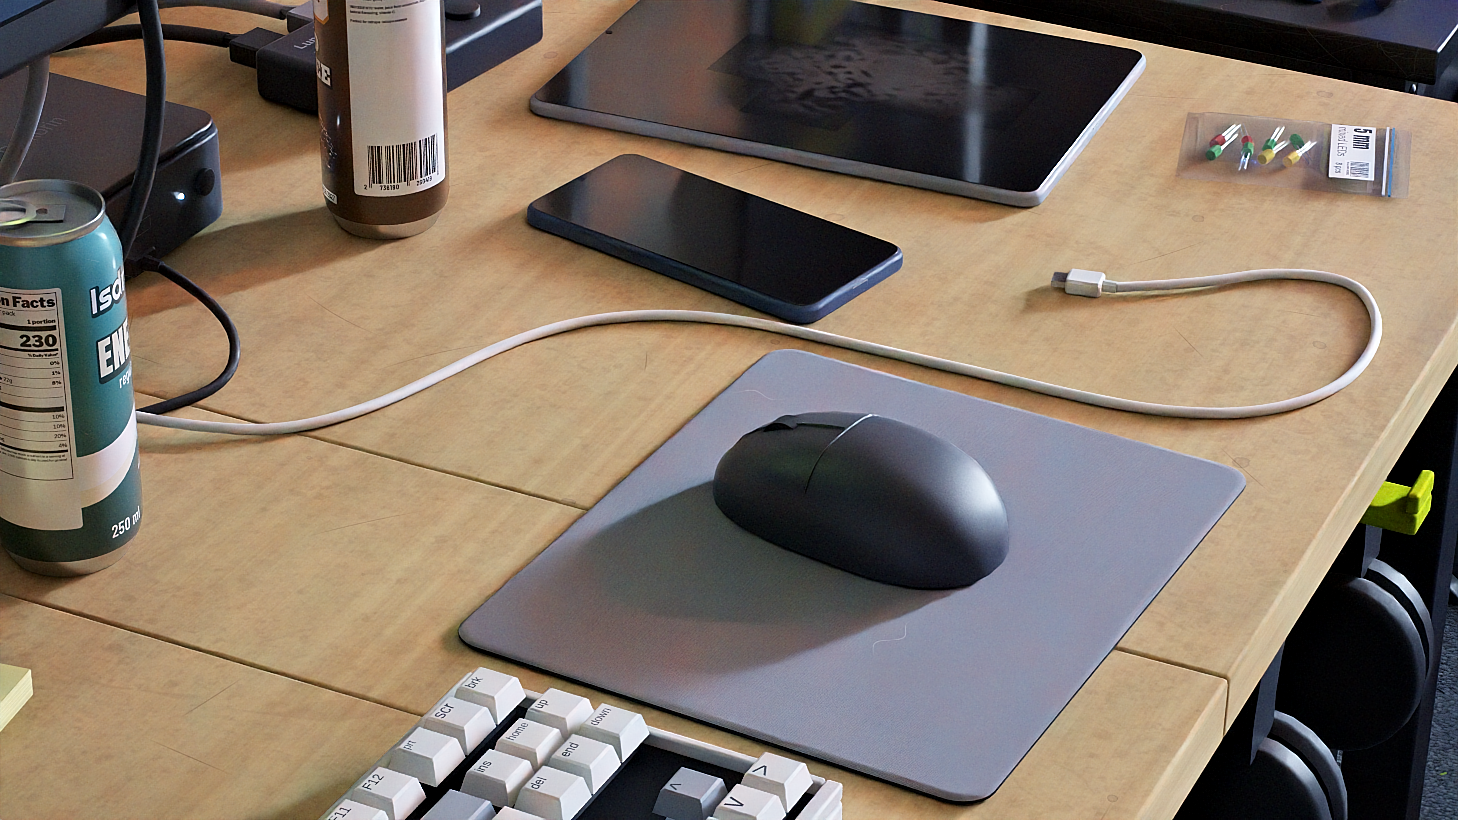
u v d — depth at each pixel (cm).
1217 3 168.7
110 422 120.6
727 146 153.4
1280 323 140.6
